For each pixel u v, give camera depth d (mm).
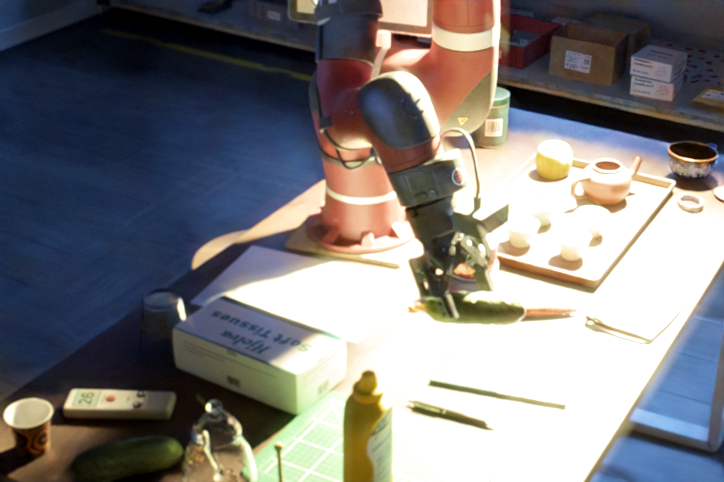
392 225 2181
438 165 1616
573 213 2369
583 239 2219
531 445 1697
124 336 1832
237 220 3687
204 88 4619
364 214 2143
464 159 2559
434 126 1649
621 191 2392
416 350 1889
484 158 2573
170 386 1729
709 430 2845
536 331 1974
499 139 2623
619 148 2687
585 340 1963
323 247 2138
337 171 2120
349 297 2011
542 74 4662
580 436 1728
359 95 1643
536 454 1680
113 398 1654
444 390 1798
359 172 2116
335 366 1762
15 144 4000
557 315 2026
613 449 2840
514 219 2248
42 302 3144
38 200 3660
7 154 3925
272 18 5000
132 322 1870
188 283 1996
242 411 1696
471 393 1798
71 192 3733
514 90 4906
